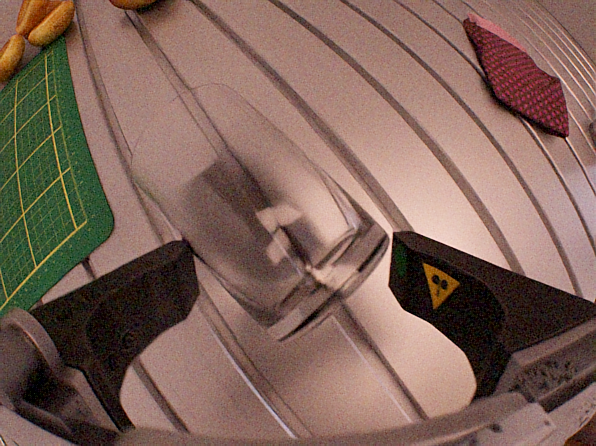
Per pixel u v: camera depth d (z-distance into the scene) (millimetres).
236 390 139
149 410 133
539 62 218
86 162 166
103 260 153
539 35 239
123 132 173
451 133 180
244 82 184
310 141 174
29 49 208
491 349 57
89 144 171
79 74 189
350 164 184
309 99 181
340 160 172
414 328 149
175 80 198
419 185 169
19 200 158
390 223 164
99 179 165
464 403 138
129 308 78
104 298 68
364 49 196
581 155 188
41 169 164
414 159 173
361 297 153
